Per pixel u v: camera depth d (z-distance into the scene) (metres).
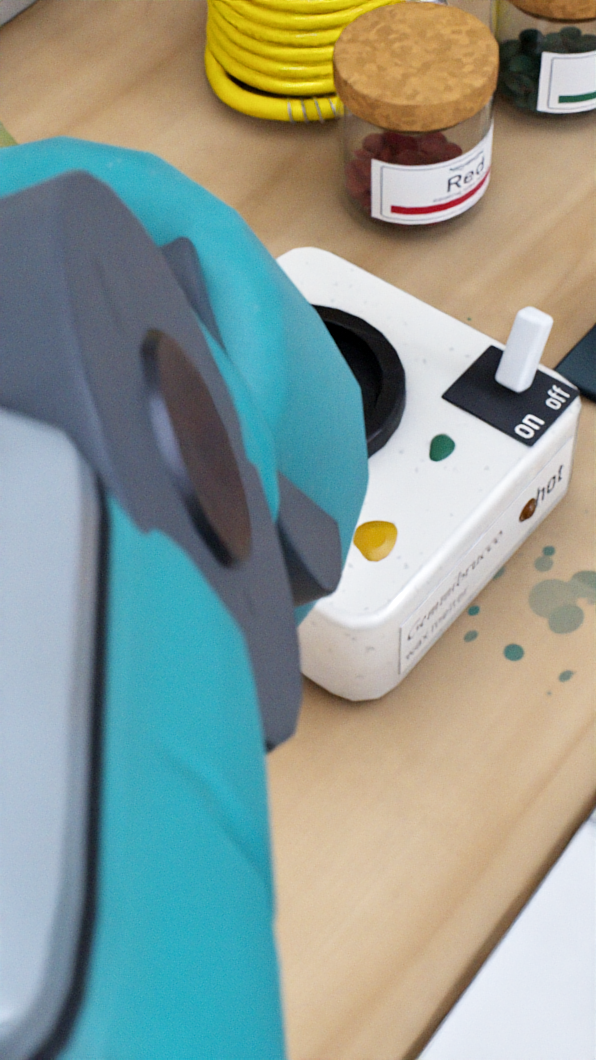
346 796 0.541
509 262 0.680
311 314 0.101
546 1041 0.474
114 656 0.051
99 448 0.057
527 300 0.667
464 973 0.503
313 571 0.088
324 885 0.523
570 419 0.569
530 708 0.556
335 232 0.696
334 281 0.610
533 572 0.589
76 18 0.793
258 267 0.089
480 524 0.546
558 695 0.558
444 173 0.663
